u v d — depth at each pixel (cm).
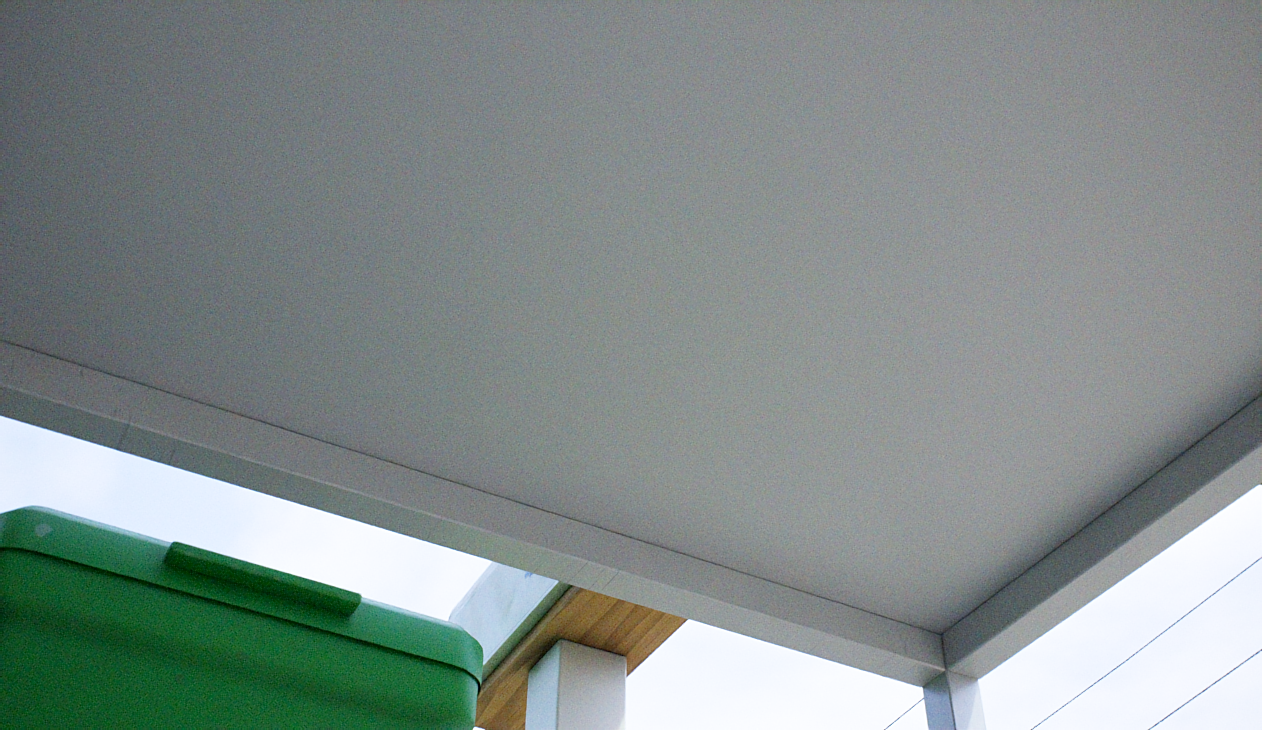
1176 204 93.1
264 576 131.1
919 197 92.7
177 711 125.2
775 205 93.3
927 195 92.6
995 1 81.6
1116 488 116.1
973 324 101.7
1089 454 112.8
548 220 94.3
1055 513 118.7
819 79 85.7
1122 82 85.9
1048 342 103.1
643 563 120.2
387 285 98.8
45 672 121.3
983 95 86.6
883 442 111.7
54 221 94.4
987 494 116.7
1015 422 109.8
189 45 84.0
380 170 91.1
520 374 105.7
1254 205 93.2
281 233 95.2
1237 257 96.7
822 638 126.2
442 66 85.1
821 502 117.6
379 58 84.6
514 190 92.3
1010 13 82.2
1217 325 101.7
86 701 121.8
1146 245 95.9
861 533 120.9
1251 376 105.8
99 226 94.7
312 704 131.6
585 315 101.0
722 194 92.6
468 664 139.8
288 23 82.8
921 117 87.9
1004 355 104.1
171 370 105.5
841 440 111.5
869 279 98.3
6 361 102.1
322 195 92.7
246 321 101.5
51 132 88.8
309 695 131.9
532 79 85.8
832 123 88.2
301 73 85.5
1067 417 109.4
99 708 122.0
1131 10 82.1
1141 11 82.1
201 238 95.5
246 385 106.7
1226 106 87.2
